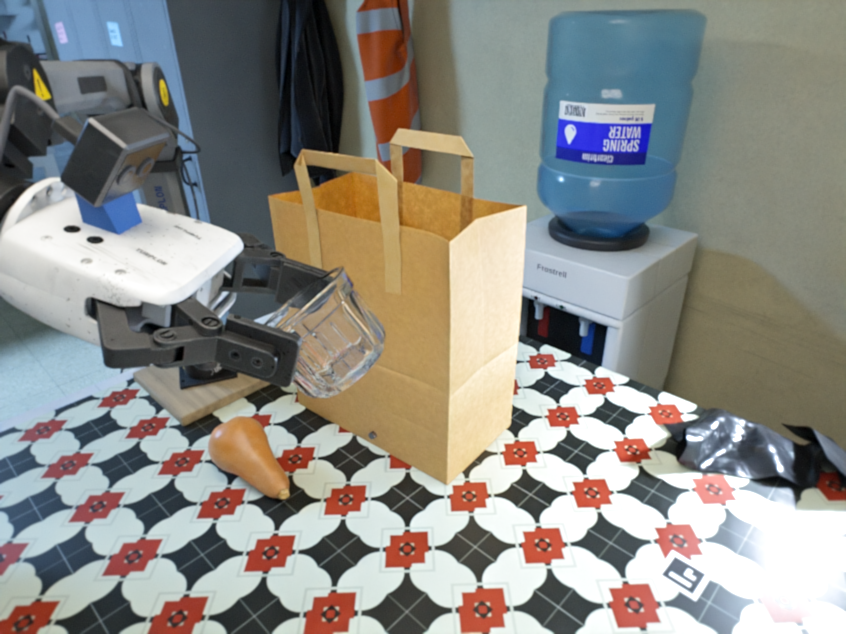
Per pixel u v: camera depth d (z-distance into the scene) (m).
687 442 0.664
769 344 1.240
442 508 0.632
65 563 0.576
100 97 0.486
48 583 0.556
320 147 1.929
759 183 1.145
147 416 0.788
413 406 0.650
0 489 0.669
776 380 1.256
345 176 0.748
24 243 0.293
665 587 0.541
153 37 1.846
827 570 0.555
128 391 0.841
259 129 2.057
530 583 0.547
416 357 0.618
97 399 0.825
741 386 1.316
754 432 0.704
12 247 0.293
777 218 1.144
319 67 1.834
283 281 0.371
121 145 0.283
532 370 0.873
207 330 0.288
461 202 0.662
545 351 0.921
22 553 0.588
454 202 0.670
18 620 0.522
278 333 0.296
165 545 0.594
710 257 1.263
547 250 1.123
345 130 1.991
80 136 0.283
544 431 0.745
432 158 1.748
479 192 1.664
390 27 1.517
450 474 0.659
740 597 0.531
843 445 1.206
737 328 1.276
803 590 0.536
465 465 0.684
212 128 1.934
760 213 1.162
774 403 1.277
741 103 1.118
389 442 0.702
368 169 0.547
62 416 0.791
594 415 0.773
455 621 0.514
